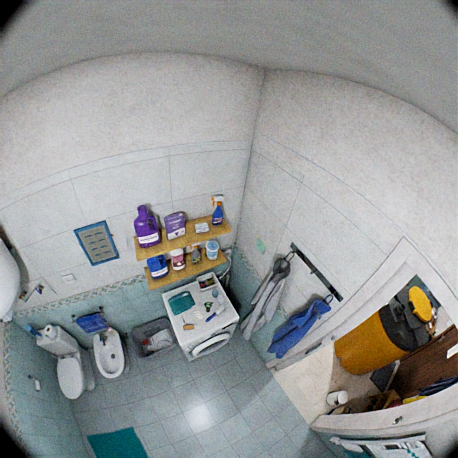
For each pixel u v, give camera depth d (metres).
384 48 0.154
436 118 0.262
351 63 0.321
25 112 0.297
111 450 0.645
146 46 0.439
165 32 0.324
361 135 0.561
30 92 0.266
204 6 0.191
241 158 1.227
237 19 0.251
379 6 0.063
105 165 0.746
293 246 1.080
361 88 0.480
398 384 1.278
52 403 0.557
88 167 0.689
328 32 0.208
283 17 0.206
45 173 0.532
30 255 0.630
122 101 0.615
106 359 1.327
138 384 1.418
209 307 1.539
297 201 0.978
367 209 0.626
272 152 1.049
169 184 1.046
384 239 0.578
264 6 0.177
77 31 0.137
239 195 1.442
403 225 0.492
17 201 0.454
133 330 1.687
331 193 0.772
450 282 0.311
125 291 1.346
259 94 0.974
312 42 0.292
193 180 1.127
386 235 0.567
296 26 0.231
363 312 0.779
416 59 0.113
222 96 0.875
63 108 0.443
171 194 1.096
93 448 0.542
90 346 1.490
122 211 0.956
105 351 1.379
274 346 1.306
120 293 1.324
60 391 0.805
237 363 1.862
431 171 0.348
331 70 0.480
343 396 1.326
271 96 0.911
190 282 1.803
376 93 0.436
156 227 1.037
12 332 0.526
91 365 1.343
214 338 1.492
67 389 0.774
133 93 0.623
